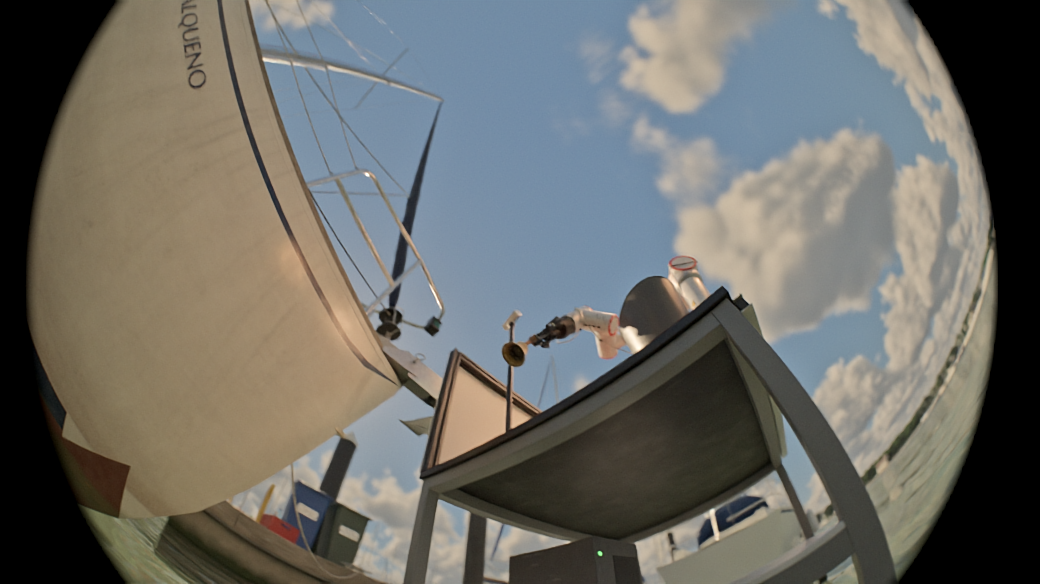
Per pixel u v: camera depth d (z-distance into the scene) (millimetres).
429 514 697
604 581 409
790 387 298
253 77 580
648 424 668
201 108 423
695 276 1037
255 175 643
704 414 663
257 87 606
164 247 381
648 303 779
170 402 359
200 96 408
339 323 968
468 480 722
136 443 229
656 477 815
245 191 613
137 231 302
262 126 652
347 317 1015
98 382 164
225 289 557
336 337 946
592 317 1123
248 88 570
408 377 1299
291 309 771
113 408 192
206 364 481
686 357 512
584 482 803
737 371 594
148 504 192
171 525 605
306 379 797
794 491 696
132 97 189
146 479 220
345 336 990
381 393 1164
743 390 628
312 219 884
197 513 881
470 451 748
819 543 121
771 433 684
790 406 282
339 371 942
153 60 204
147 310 333
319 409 836
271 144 696
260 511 2262
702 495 952
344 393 956
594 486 820
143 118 250
